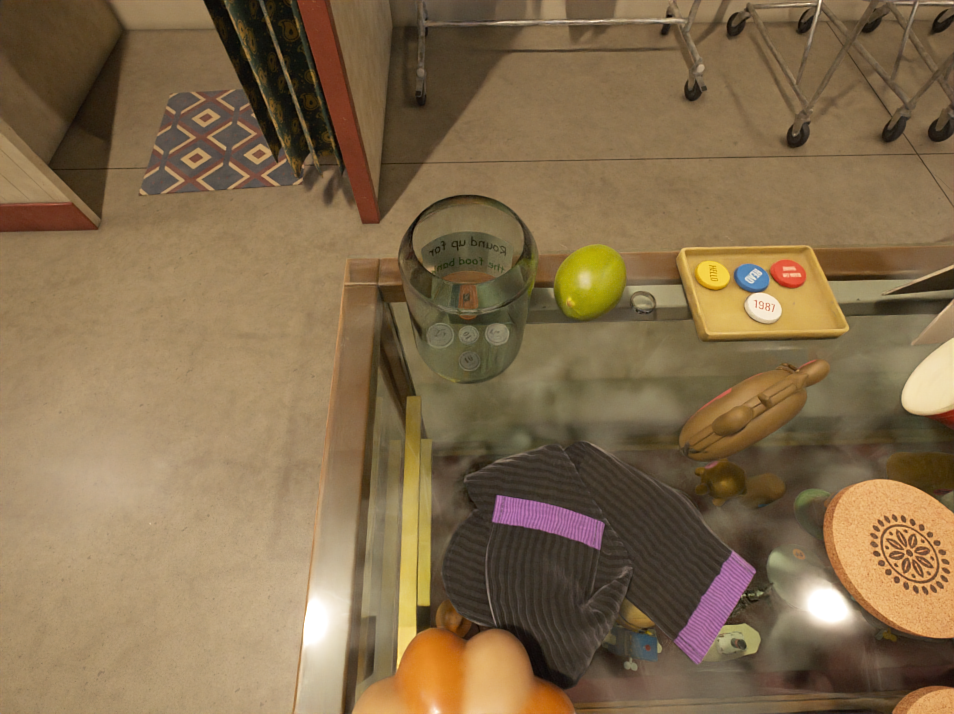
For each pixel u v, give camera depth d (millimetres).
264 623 1135
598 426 1370
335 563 336
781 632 861
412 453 599
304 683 321
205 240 1691
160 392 1415
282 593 1165
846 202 1791
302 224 1728
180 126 1973
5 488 1281
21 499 1268
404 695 238
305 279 1612
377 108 1832
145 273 1622
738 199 1796
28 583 1173
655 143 1942
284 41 1255
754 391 312
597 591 295
